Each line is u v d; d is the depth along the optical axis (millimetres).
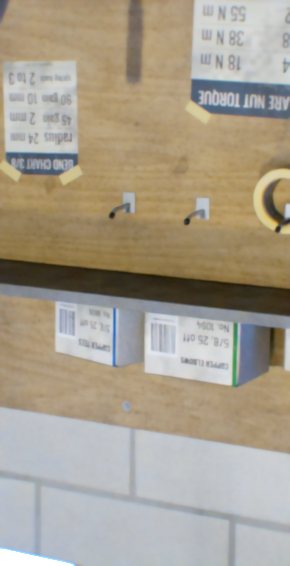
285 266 2255
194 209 2315
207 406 2362
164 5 2282
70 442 2531
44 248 2464
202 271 2326
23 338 2515
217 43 2248
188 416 2382
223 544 2417
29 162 2449
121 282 2303
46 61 2401
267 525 2372
